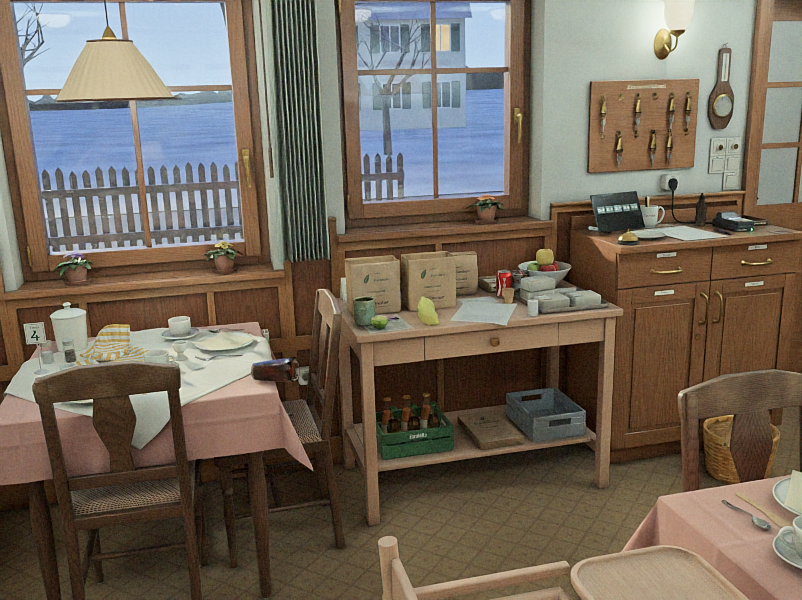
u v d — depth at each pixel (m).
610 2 3.367
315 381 2.941
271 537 2.972
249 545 2.923
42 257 3.154
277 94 3.055
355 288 3.021
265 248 3.394
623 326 3.243
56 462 2.187
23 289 3.057
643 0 3.402
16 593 2.675
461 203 3.542
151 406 2.276
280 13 2.925
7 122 3.026
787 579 1.403
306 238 3.205
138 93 2.363
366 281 3.027
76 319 2.780
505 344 2.995
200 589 2.395
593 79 3.433
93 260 3.206
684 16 3.290
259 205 3.343
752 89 3.613
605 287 3.287
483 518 3.061
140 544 2.950
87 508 2.306
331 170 3.244
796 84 3.995
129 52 2.404
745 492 1.708
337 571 2.747
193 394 2.366
